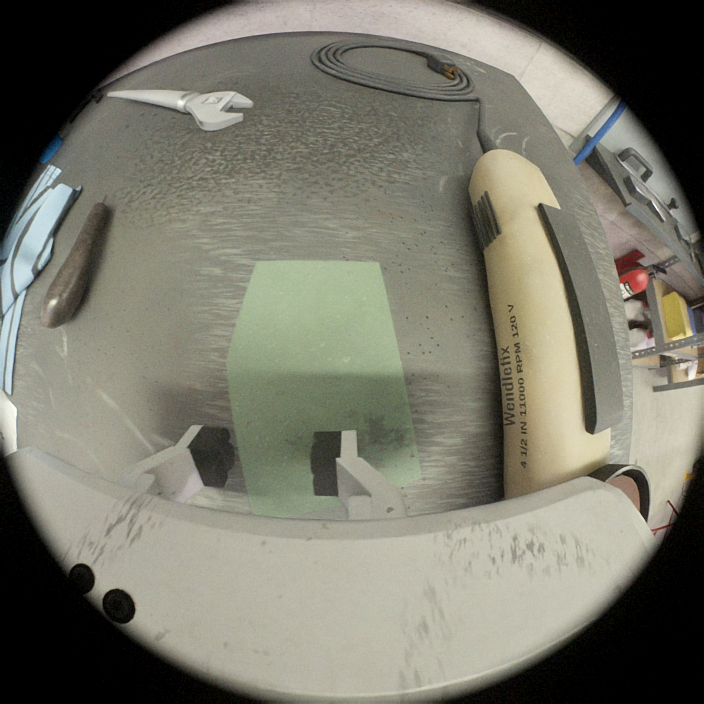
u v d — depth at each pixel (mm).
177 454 77
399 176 181
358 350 153
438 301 165
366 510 60
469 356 161
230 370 144
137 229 155
